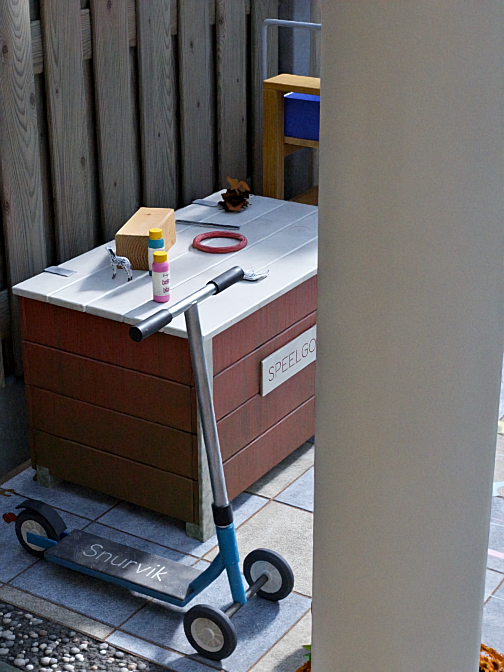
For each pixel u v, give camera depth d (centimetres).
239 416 302.3
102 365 296.7
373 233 30.6
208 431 254.0
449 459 32.8
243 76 382.2
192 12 354.1
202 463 290.1
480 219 30.5
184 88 358.4
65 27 311.9
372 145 29.8
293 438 327.9
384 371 31.8
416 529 33.4
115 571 276.7
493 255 31.2
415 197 30.0
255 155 397.2
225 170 384.7
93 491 319.6
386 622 34.6
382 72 29.1
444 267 30.7
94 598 278.6
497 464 330.9
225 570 288.0
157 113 350.3
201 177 374.7
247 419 305.8
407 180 29.8
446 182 29.8
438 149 29.5
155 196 357.5
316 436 34.7
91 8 319.9
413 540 33.5
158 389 290.0
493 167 30.2
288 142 368.1
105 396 299.6
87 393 302.4
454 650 35.4
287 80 360.3
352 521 33.9
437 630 34.8
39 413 313.6
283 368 313.7
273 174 368.4
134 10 335.4
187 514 298.3
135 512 310.5
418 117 29.2
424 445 32.4
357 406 32.6
